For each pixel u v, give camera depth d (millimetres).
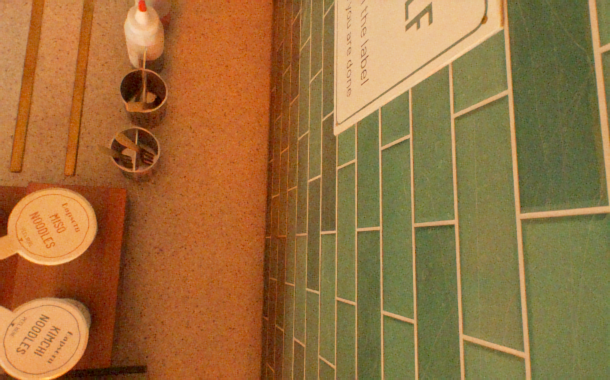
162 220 724
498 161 239
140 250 705
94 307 565
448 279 273
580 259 188
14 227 458
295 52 670
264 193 790
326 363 459
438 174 291
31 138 677
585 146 189
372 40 395
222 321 731
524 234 218
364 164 404
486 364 237
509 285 225
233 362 727
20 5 701
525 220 218
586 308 184
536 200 212
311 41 593
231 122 790
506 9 241
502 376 225
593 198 184
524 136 223
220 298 736
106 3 748
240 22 826
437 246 287
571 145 196
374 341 361
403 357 317
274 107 784
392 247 343
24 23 699
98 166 704
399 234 334
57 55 708
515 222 224
